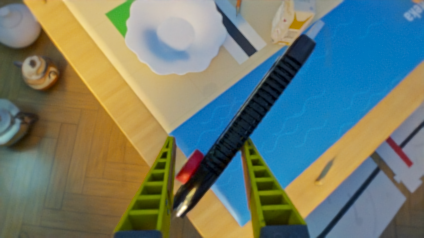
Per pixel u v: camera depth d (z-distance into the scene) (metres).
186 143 0.459
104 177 1.084
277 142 0.471
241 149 0.190
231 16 0.521
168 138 0.192
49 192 1.055
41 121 1.114
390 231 1.118
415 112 1.243
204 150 0.459
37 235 1.018
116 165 1.097
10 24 1.073
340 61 0.517
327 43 0.523
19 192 1.047
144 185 0.158
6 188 1.046
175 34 0.497
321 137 0.479
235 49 0.506
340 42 0.526
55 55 1.181
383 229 1.083
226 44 0.507
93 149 1.105
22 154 1.079
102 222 1.046
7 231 1.013
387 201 1.129
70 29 0.493
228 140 0.173
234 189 0.448
